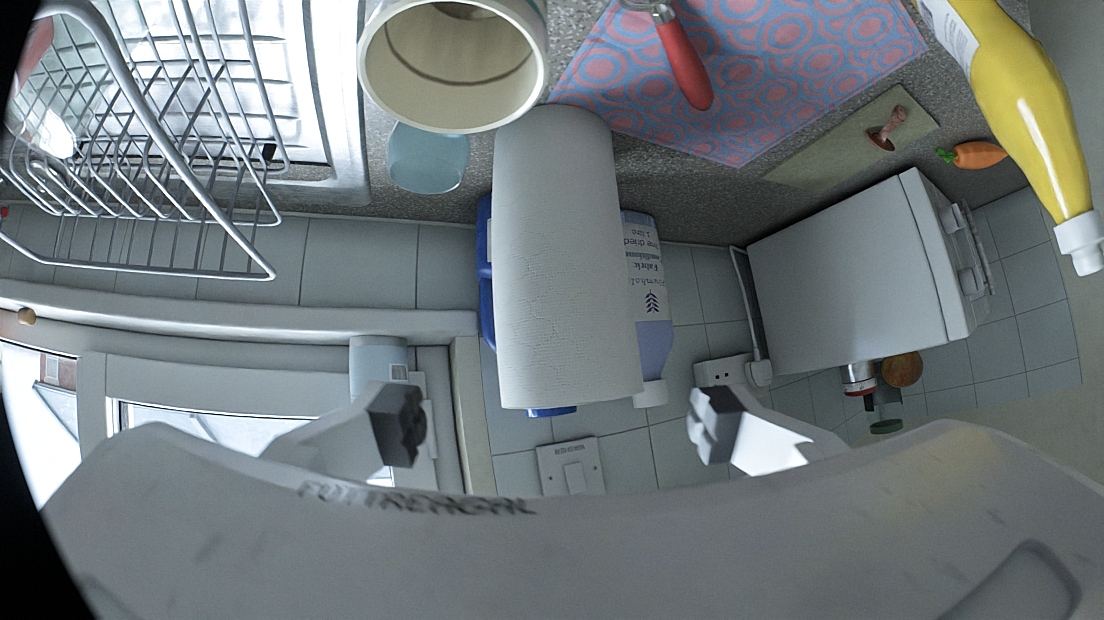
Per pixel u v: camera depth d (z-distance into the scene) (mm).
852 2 207
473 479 374
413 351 458
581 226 260
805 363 594
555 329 233
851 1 206
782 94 310
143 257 179
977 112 344
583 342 235
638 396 451
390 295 384
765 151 407
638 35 231
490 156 337
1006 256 685
